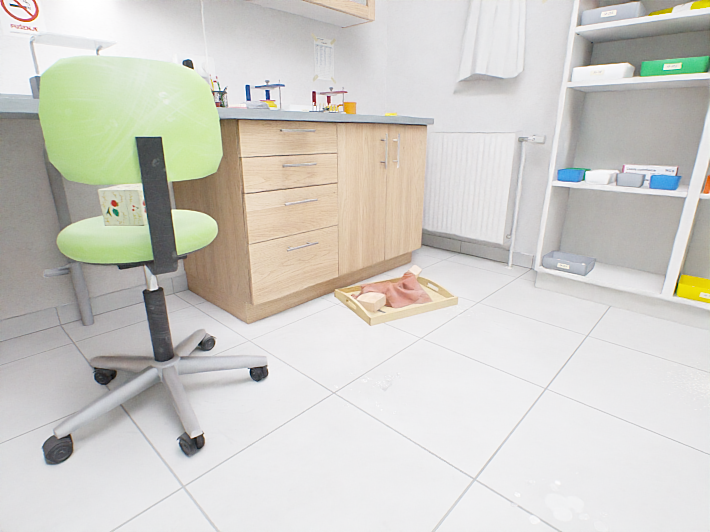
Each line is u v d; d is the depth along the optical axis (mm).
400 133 1916
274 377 1238
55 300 1537
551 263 1862
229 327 1553
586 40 1707
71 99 673
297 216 1561
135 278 1739
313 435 1001
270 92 2025
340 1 1925
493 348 1410
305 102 2196
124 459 922
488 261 2368
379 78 2579
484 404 1118
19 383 1198
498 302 1794
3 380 1211
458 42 2237
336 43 2263
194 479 871
